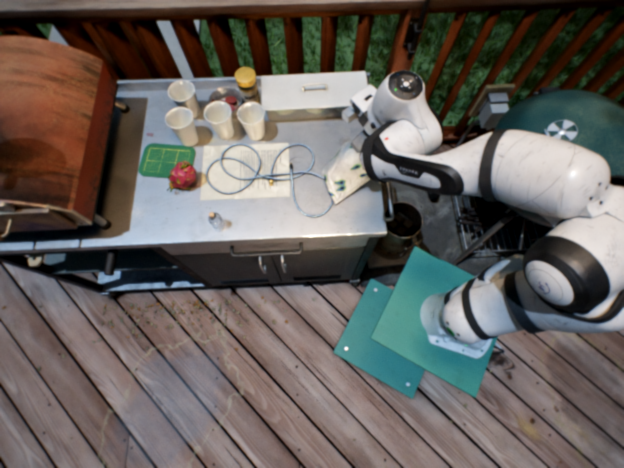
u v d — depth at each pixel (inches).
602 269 16.79
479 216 74.18
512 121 53.40
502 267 30.73
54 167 37.61
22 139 37.03
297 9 52.63
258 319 74.95
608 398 70.38
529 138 20.01
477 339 28.85
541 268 18.18
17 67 39.55
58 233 44.52
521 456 66.75
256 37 58.19
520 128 51.58
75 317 74.69
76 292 76.49
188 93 49.55
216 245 47.96
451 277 45.15
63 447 66.51
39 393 69.63
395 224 70.31
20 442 66.73
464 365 41.52
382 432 67.85
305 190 46.97
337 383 70.74
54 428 67.58
